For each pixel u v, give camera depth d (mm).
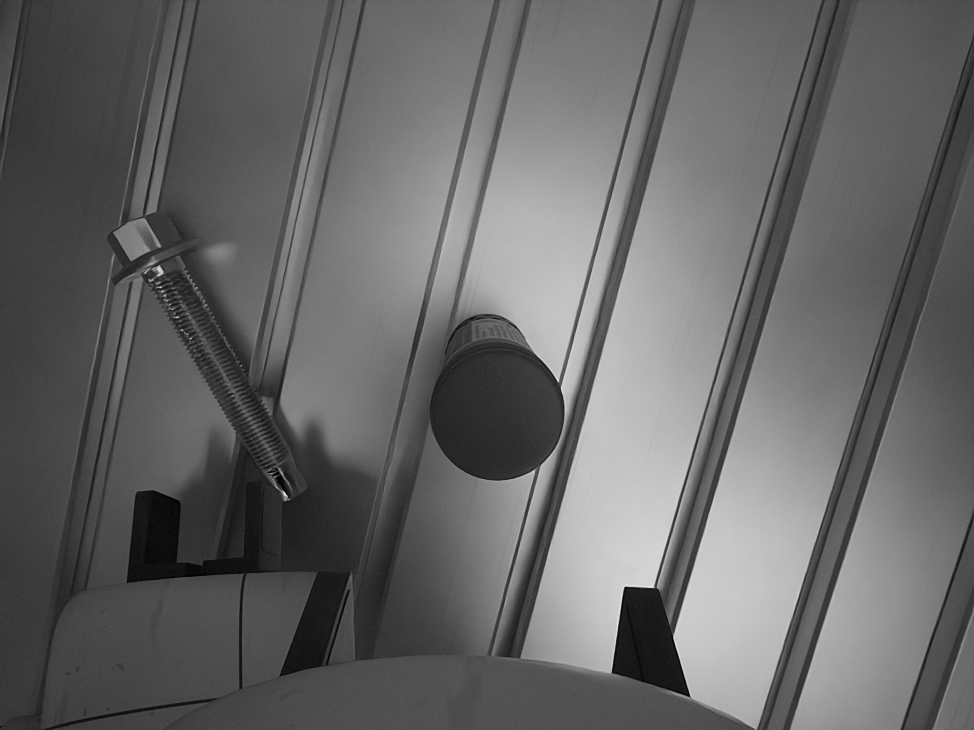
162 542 196
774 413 231
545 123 219
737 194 222
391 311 225
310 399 228
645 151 228
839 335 228
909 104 220
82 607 173
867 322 228
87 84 215
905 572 238
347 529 233
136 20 213
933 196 235
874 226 224
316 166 231
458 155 220
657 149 220
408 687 55
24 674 237
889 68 219
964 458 234
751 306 237
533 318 226
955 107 232
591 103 218
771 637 240
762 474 233
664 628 82
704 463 245
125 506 231
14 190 219
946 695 243
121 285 228
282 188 220
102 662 164
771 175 222
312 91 217
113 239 200
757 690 242
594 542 235
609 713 54
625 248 225
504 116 218
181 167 219
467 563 235
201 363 210
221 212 220
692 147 220
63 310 223
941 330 228
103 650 165
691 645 240
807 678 242
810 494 234
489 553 235
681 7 227
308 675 60
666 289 225
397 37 215
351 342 226
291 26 214
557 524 234
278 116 217
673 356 228
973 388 231
